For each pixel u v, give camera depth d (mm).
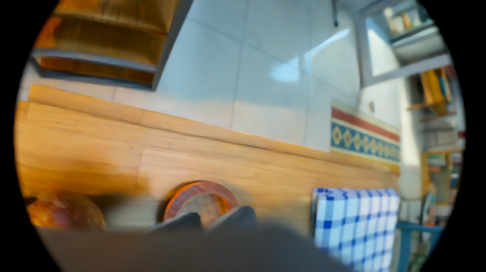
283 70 1370
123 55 653
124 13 466
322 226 325
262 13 1333
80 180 184
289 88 1381
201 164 249
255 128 1205
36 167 164
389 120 2147
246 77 1209
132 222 204
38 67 619
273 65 1329
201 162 249
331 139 1549
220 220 72
